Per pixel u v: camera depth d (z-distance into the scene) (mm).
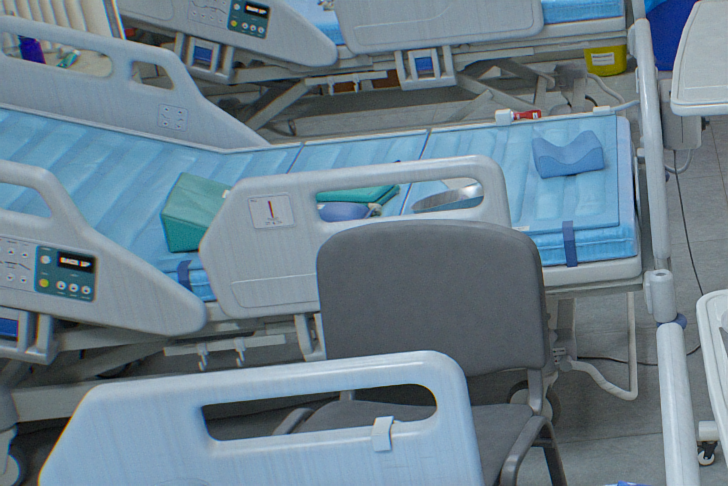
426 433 2232
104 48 3891
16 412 3513
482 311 2799
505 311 2779
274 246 3131
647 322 4148
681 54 3308
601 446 3536
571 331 3530
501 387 3865
